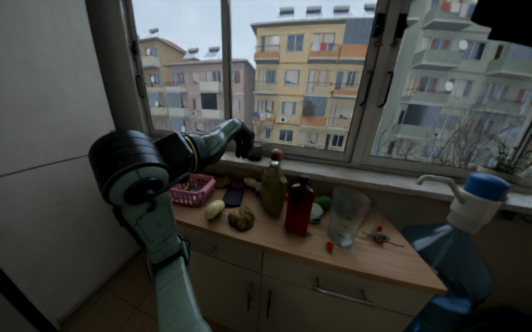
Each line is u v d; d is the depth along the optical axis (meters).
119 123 1.124
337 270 0.391
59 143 0.629
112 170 0.121
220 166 0.867
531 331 0.580
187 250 0.374
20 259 0.520
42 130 0.567
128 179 0.128
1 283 0.627
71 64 0.633
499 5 0.284
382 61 0.557
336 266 0.387
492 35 0.331
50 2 0.524
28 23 0.476
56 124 0.611
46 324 0.667
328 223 0.543
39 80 0.537
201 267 0.596
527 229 0.523
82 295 0.757
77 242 0.729
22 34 0.467
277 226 0.515
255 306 0.585
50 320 0.616
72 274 0.710
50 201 0.614
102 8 0.831
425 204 0.624
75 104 0.671
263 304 0.564
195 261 0.593
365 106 0.629
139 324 0.752
